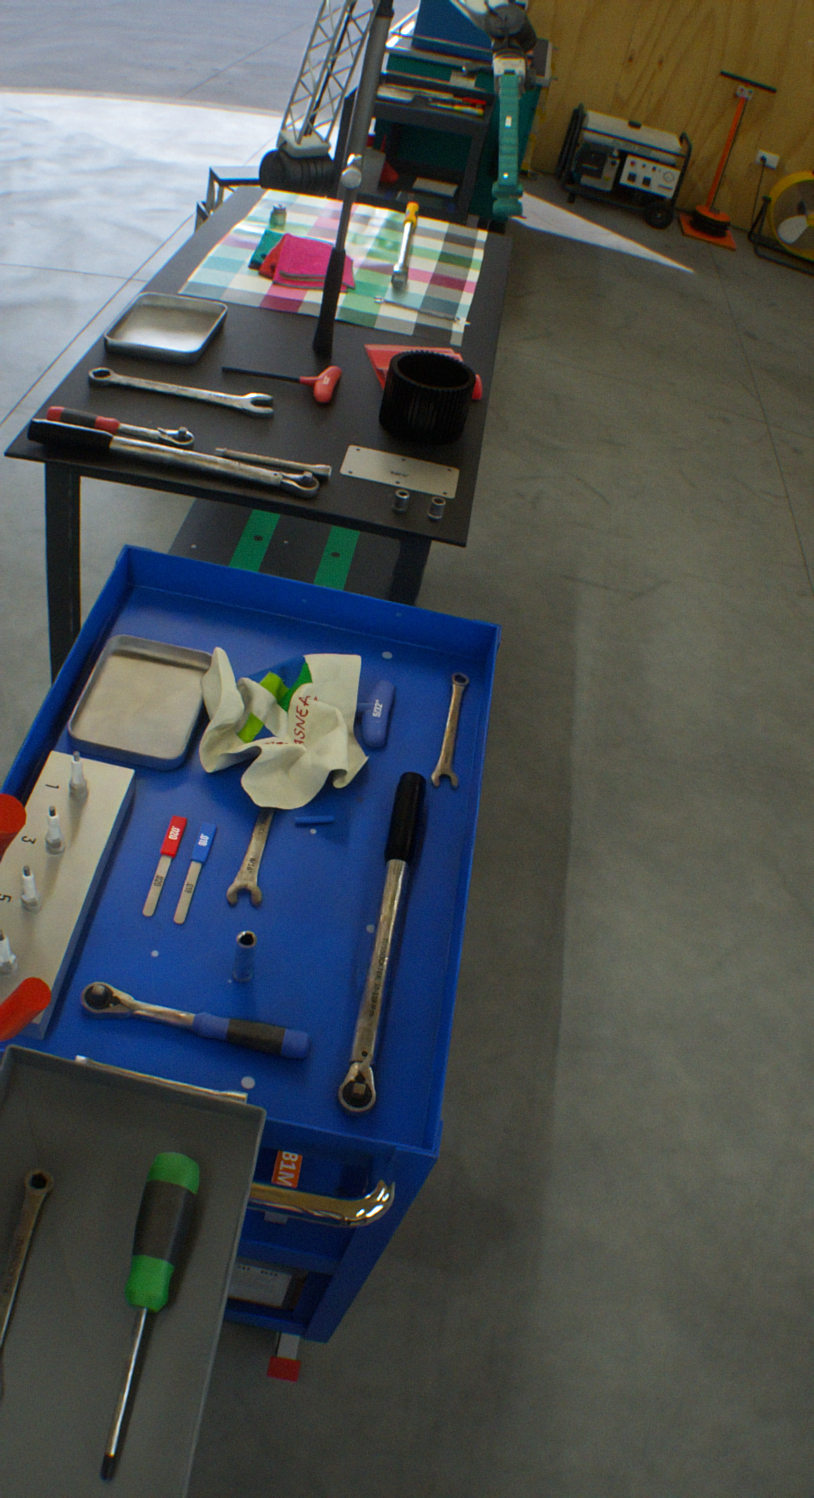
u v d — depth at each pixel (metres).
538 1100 1.851
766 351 4.302
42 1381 0.536
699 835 2.336
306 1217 0.811
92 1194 0.622
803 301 4.931
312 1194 0.817
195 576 1.304
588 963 2.063
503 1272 1.629
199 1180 0.643
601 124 4.895
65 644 1.598
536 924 2.103
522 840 2.236
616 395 3.666
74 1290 0.578
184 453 1.325
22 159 4.545
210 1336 0.577
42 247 3.801
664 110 5.138
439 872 1.117
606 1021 1.983
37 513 2.663
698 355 4.088
